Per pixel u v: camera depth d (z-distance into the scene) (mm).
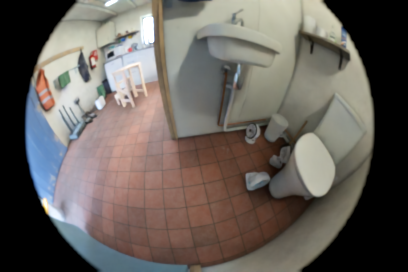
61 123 549
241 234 363
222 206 532
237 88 485
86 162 618
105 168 641
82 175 493
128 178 628
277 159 691
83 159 630
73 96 824
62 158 456
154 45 400
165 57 467
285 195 406
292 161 340
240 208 508
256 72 623
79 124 908
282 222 342
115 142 877
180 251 283
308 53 363
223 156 824
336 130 220
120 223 340
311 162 253
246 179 658
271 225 357
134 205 482
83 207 265
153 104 1413
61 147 477
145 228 373
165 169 727
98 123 1103
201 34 313
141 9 1048
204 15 322
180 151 855
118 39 1443
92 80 1356
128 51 1503
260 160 776
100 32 870
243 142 929
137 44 1625
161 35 363
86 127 1027
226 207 524
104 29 878
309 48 322
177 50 454
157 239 329
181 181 665
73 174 439
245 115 924
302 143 341
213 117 862
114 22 989
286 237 189
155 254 231
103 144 837
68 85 620
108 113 1290
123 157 762
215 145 907
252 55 296
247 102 816
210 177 693
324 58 219
